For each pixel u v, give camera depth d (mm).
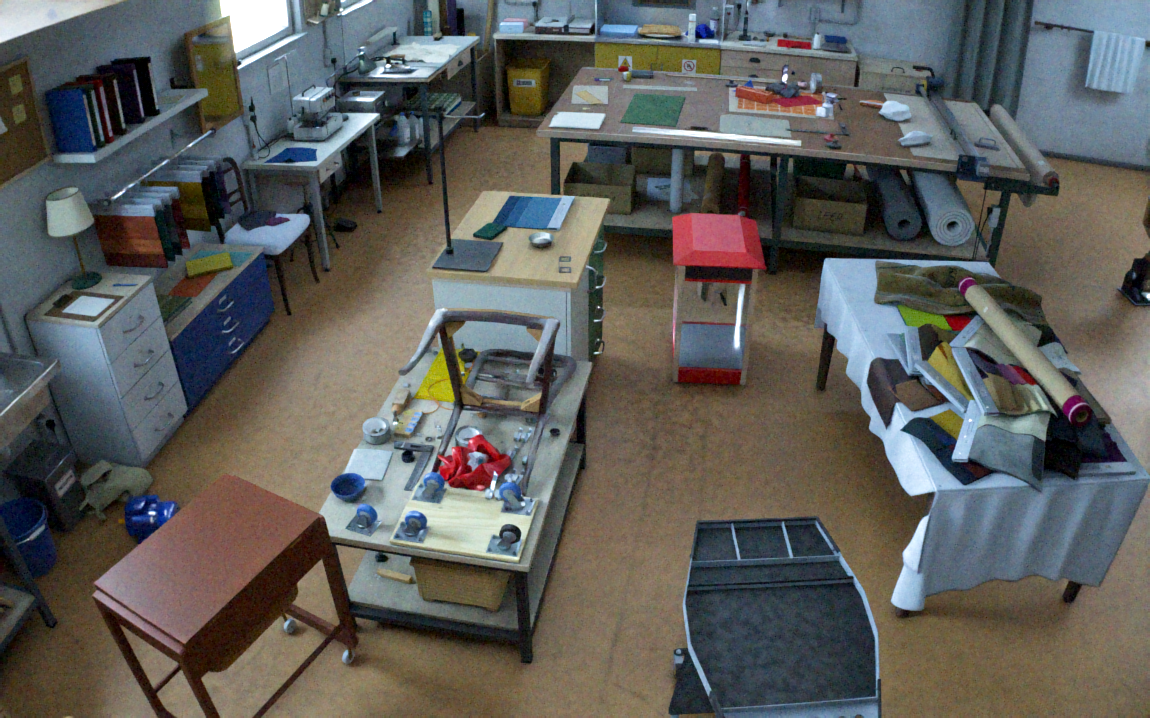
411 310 5224
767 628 2332
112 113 3687
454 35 7908
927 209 5528
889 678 2997
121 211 3778
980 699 2887
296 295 5386
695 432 4249
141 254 3907
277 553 2468
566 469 3786
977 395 2973
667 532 3671
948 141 5289
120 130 3730
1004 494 2824
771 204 6057
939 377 3222
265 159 5337
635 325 5086
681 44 7358
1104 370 4701
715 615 2376
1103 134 7632
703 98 5888
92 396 3692
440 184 6907
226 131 5069
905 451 3117
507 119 8050
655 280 5548
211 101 4627
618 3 7759
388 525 2914
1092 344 4944
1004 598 3294
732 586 2457
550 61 8268
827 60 7234
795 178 5787
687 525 3707
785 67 6136
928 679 2981
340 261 5777
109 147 3633
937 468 2899
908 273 4080
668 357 4805
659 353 4838
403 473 3143
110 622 2353
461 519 2917
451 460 3122
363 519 2868
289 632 3152
